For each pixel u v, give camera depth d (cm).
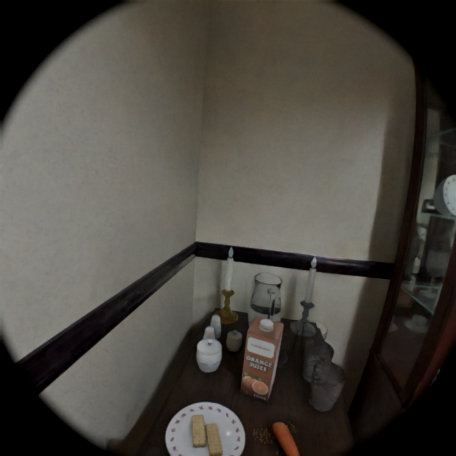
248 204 86.6
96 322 36.6
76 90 28.7
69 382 31.8
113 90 36.3
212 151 85.5
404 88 68.8
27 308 25.0
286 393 52.8
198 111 79.8
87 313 36.3
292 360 64.9
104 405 40.8
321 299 87.9
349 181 78.5
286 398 51.2
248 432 42.0
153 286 56.5
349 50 70.1
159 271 60.6
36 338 26.2
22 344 23.7
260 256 87.4
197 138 82.3
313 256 84.6
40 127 24.4
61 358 28.5
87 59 29.1
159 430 40.7
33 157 24.2
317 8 68.7
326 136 77.3
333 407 48.3
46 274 27.9
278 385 55.3
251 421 44.7
